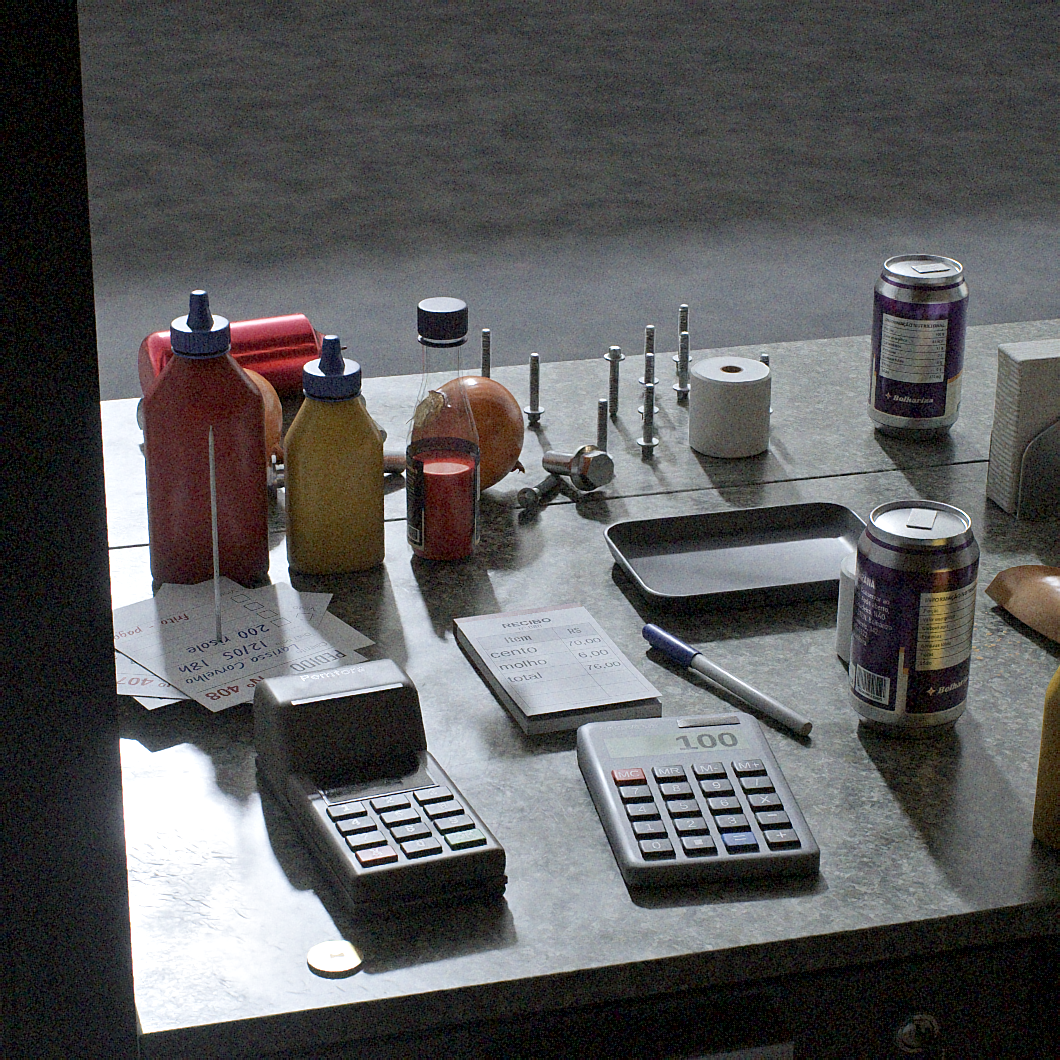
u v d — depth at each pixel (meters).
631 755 1.399
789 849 1.321
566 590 1.634
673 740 1.414
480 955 1.252
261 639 1.530
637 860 1.310
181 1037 1.193
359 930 1.271
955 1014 1.393
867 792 1.402
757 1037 1.337
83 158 0.971
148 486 1.608
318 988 1.225
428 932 1.270
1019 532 1.725
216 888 1.306
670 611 1.595
